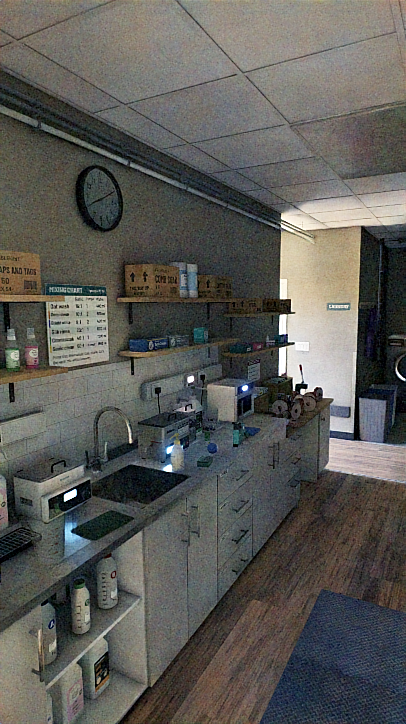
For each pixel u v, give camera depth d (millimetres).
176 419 2587
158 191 2827
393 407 6435
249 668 2222
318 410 4222
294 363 6158
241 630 2481
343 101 2152
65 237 2179
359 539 3429
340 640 2389
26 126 1951
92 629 1745
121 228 2537
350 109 2241
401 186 3728
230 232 3751
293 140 2661
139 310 2724
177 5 1444
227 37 1629
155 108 2214
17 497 1854
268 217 4381
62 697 1758
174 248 3023
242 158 2983
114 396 2553
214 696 2065
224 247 3670
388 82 1970
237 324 3974
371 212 4784
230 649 2345
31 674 1389
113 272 2498
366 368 6512
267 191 3839
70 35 1610
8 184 1889
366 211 4733
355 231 5593
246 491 2832
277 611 2633
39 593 1374
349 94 2080
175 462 2356
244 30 1588
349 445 5700
